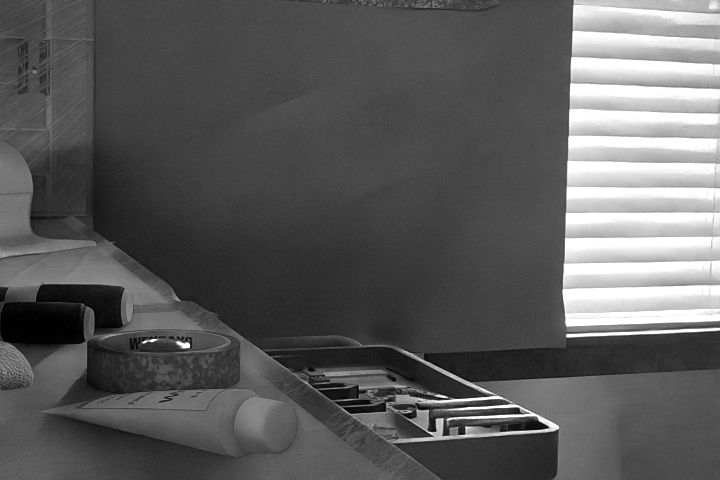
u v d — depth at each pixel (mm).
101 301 889
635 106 2397
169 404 564
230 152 2091
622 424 2427
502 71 2234
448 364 2265
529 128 2266
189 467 531
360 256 2194
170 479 512
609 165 2408
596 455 2413
